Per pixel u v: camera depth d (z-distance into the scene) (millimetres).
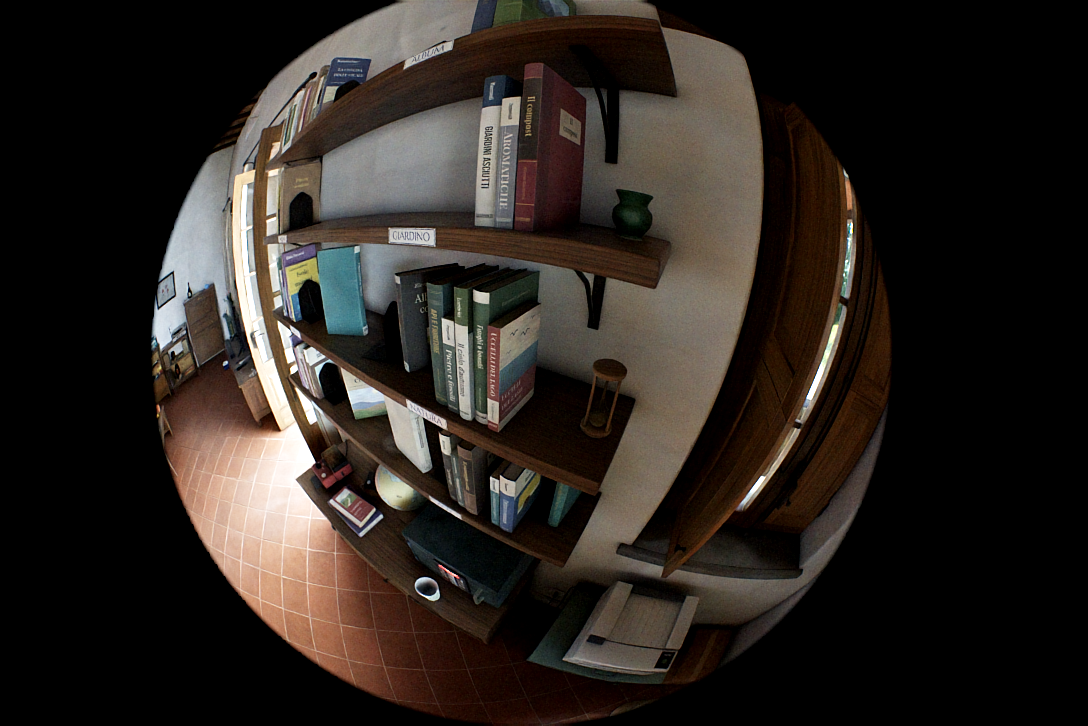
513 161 318
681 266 473
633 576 888
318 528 1564
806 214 287
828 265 230
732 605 709
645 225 360
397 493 927
